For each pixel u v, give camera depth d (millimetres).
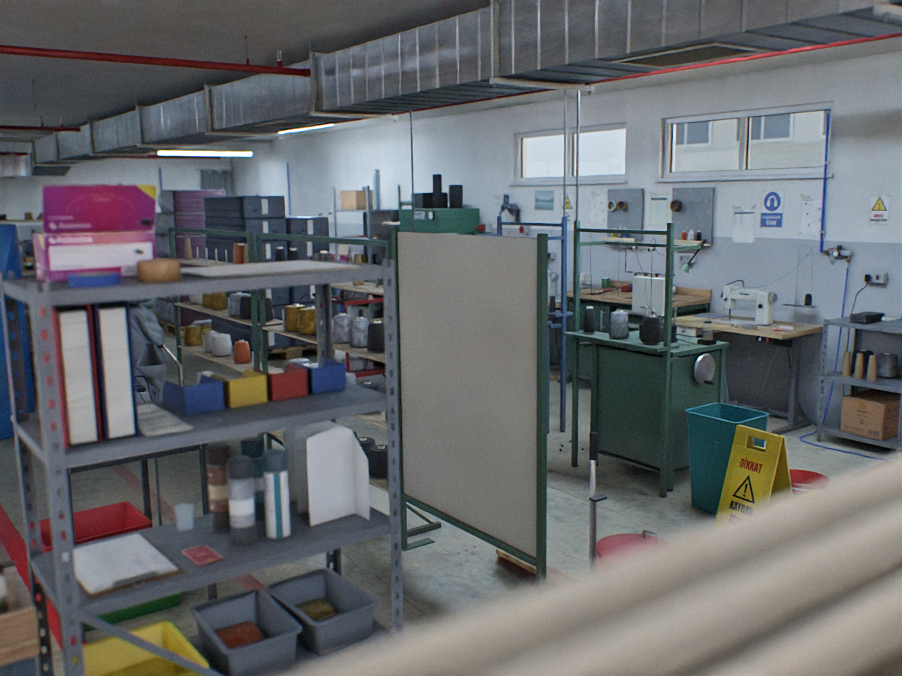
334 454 2446
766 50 3212
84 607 1959
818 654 464
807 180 6470
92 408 1966
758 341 6303
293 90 5489
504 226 9388
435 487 4084
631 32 3231
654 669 482
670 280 4843
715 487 4743
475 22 3961
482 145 9541
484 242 3578
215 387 2263
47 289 1825
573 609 529
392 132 10976
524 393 3476
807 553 562
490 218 9568
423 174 10522
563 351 6370
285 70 5063
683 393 5150
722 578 617
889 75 5900
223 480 2369
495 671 497
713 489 4757
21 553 4399
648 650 477
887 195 5999
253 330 5710
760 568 534
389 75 4585
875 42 5460
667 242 4818
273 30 4768
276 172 13842
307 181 13009
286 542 2310
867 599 492
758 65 6390
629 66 3621
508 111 9127
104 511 4369
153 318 7515
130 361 2014
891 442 5748
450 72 4154
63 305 2052
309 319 5192
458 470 3913
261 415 2213
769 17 2769
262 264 2420
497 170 9380
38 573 2149
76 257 2078
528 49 3694
